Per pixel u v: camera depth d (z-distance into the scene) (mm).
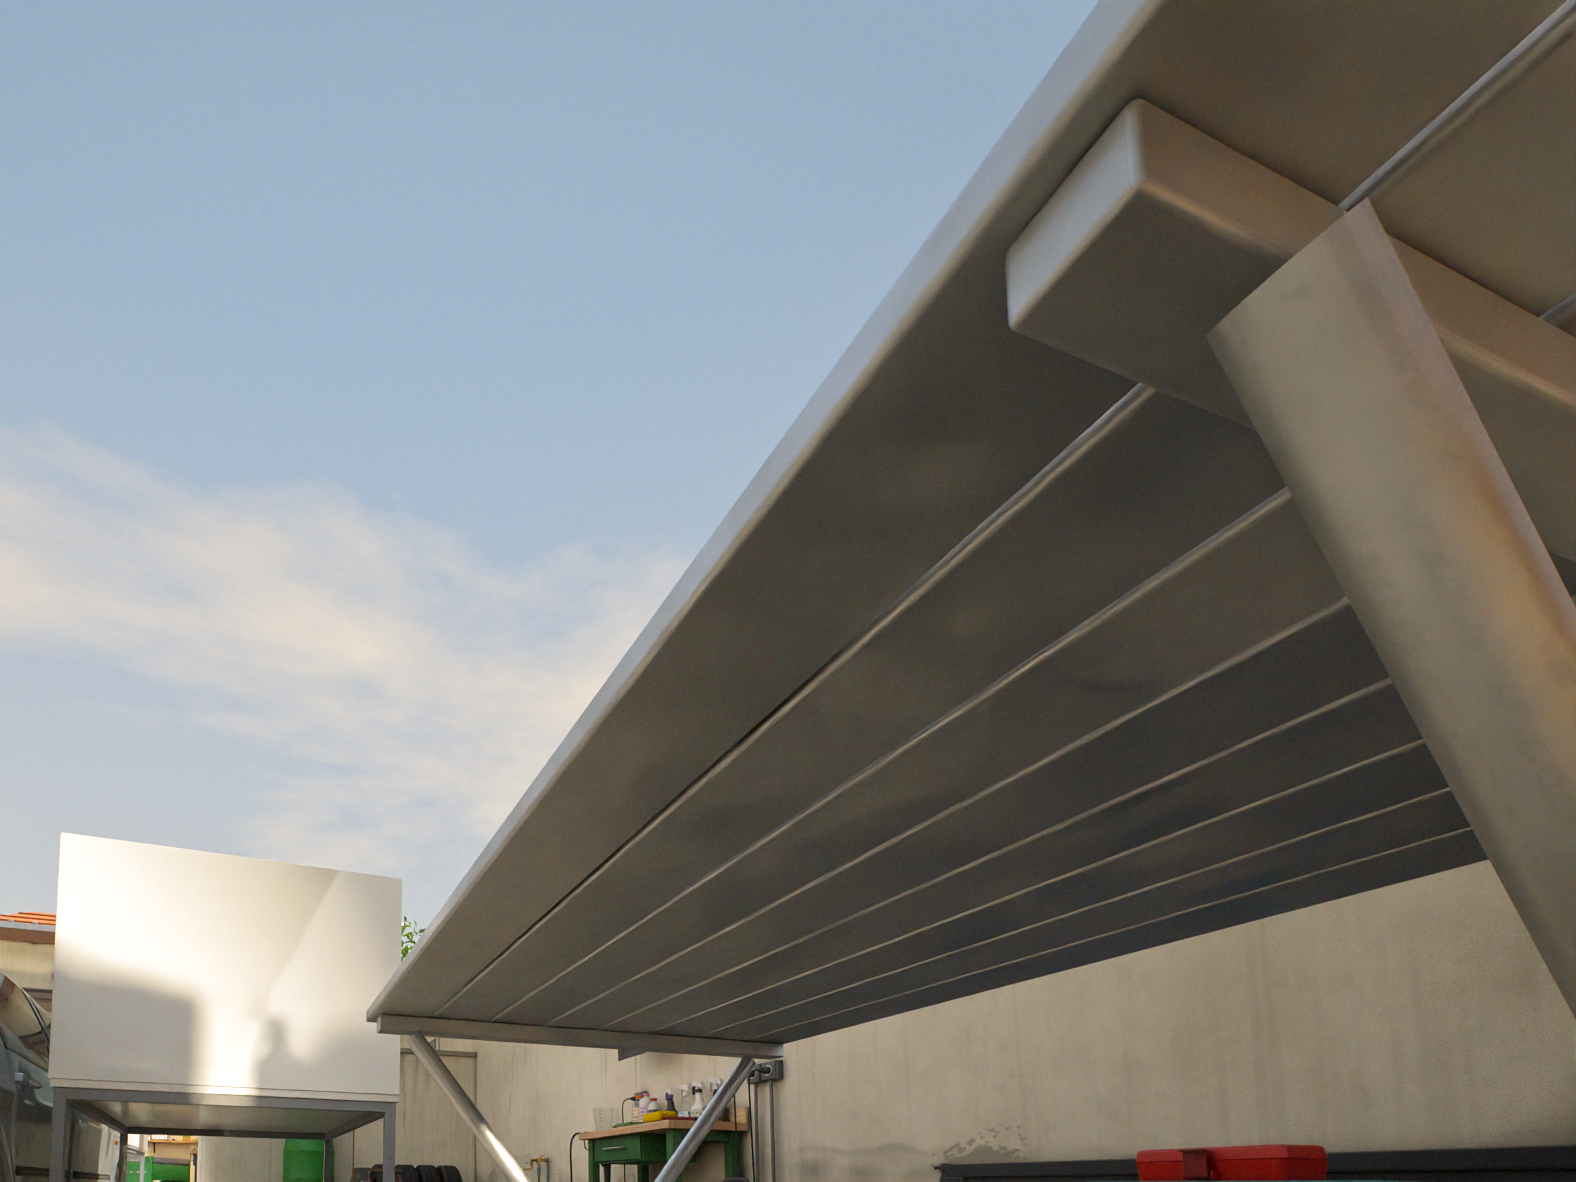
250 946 2506
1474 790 153
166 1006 2414
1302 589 238
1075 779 348
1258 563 229
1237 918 519
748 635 261
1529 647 139
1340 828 391
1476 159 139
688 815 386
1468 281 156
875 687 287
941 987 699
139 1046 2381
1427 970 1465
